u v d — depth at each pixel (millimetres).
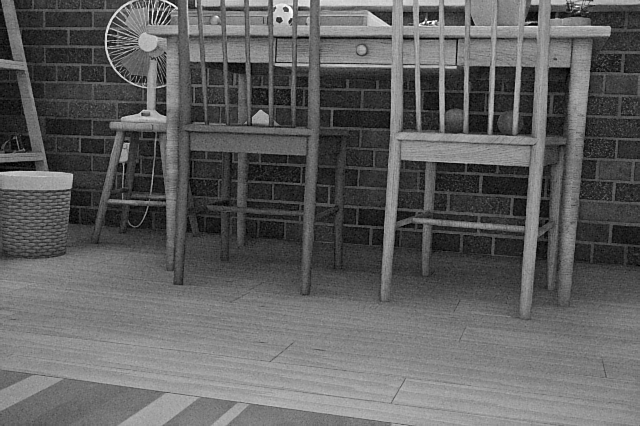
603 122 2876
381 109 3095
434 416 1311
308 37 2313
